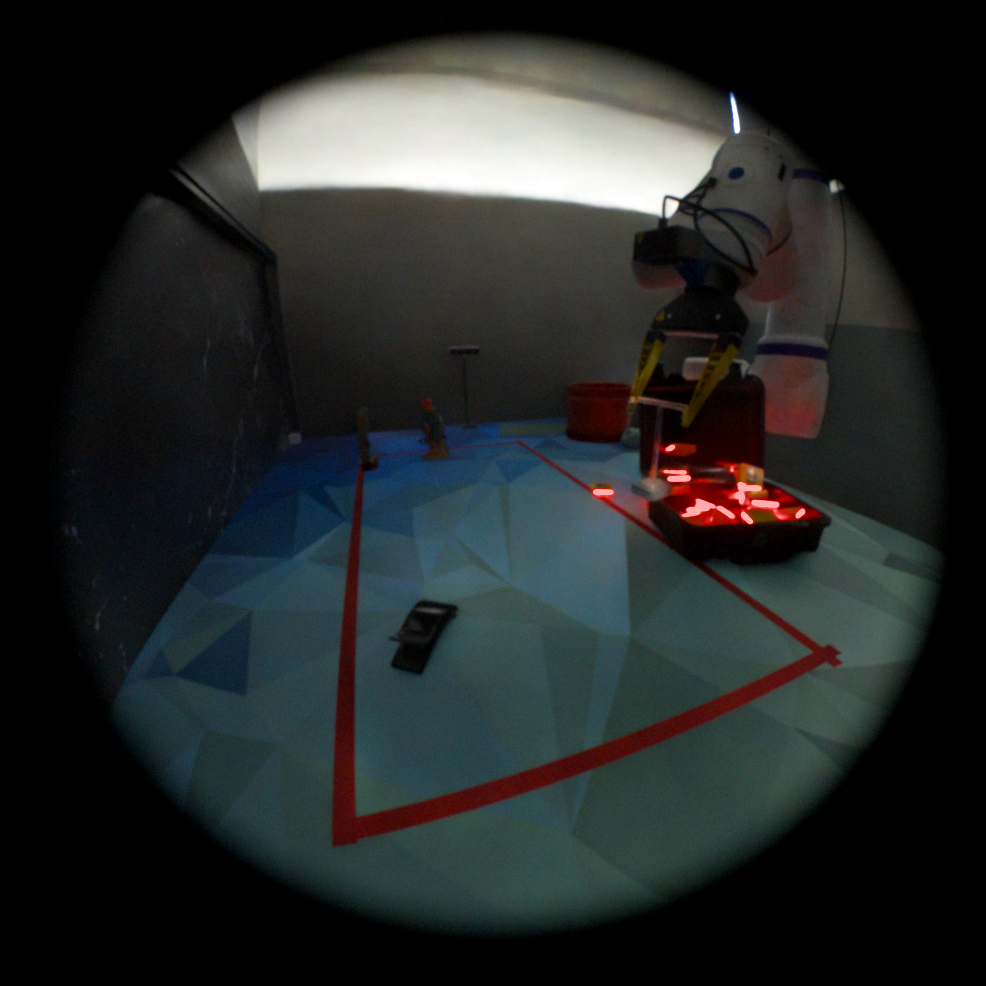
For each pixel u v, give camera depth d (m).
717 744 0.332
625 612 0.523
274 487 1.030
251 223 1.694
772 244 0.475
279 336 1.407
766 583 0.567
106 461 0.429
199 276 0.746
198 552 0.659
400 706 0.390
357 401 2.368
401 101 1.895
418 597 0.566
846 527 0.723
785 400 0.832
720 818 0.268
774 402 0.849
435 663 0.446
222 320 0.878
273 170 1.833
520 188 2.248
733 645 0.452
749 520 0.649
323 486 1.028
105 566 0.403
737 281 0.454
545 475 1.071
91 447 0.400
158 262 0.568
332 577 0.619
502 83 2.002
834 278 2.180
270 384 1.293
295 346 2.164
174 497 0.598
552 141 2.203
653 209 2.535
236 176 1.419
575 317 2.621
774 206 0.417
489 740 0.352
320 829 0.270
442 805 0.294
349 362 2.284
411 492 0.971
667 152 2.426
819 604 0.510
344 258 2.095
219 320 0.859
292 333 2.138
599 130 2.255
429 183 2.094
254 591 0.581
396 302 2.257
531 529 0.764
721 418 0.805
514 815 0.286
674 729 0.352
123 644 0.410
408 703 0.393
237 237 0.958
